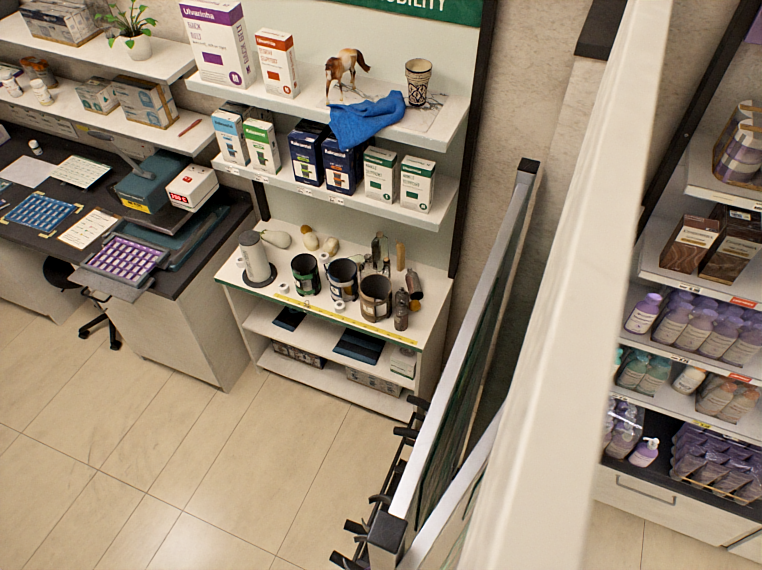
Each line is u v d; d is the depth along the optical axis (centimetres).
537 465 13.1
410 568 68.8
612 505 237.3
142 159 258.1
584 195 19.9
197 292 229.0
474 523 25.0
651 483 209.1
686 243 143.7
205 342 247.0
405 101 161.4
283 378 289.6
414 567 68.9
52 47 192.1
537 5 138.6
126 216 225.1
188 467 258.1
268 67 157.4
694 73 135.9
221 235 234.3
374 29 159.4
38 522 242.0
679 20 128.7
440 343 255.9
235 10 150.5
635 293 186.2
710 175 131.2
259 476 255.2
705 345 166.2
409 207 176.8
